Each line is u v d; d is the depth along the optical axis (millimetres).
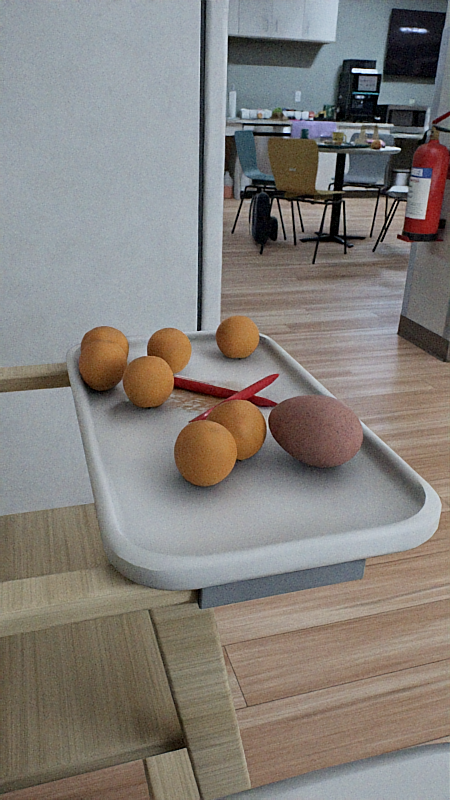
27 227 1290
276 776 1058
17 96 1192
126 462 533
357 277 4233
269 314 3415
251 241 5249
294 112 7828
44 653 589
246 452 523
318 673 1253
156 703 544
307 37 7287
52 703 541
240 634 1340
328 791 250
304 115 7875
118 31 1197
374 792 250
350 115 7699
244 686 1220
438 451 2091
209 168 1349
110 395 653
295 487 506
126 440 567
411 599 1452
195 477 481
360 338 3102
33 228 1294
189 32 1232
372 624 1377
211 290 1461
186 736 486
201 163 1350
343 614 1402
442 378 2667
